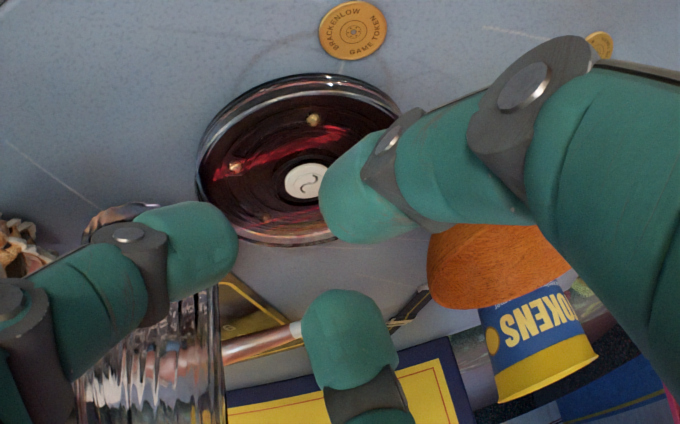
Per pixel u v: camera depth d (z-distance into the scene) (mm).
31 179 144
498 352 286
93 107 129
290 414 456
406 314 366
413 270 302
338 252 256
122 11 103
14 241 134
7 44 91
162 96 137
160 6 107
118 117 137
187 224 79
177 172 170
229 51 130
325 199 83
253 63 137
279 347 376
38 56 102
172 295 75
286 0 119
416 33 140
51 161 141
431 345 471
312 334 91
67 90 118
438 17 136
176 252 74
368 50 141
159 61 124
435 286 199
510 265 254
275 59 138
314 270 268
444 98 171
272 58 137
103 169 155
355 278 291
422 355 467
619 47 158
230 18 119
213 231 84
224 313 292
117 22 106
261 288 273
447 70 158
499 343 286
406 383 452
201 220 83
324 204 84
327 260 261
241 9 118
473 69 160
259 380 467
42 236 176
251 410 466
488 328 302
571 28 146
